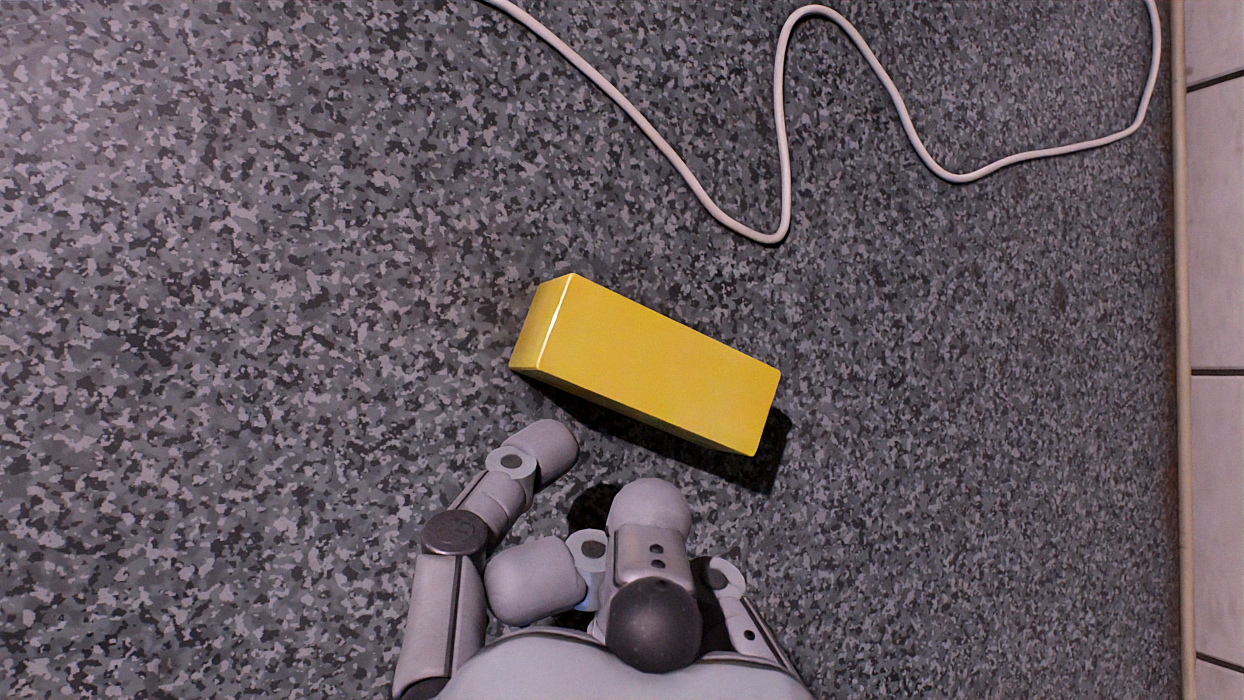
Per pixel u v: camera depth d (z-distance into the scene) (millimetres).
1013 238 351
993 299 345
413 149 236
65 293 198
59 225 198
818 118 304
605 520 263
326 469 225
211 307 213
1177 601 402
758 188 291
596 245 262
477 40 245
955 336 335
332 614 225
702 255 280
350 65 229
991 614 343
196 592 210
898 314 321
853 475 310
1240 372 380
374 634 230
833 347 306
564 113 258
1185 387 400
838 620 306
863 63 314
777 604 293
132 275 205
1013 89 352
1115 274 383
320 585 224
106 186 202
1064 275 366
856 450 311
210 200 213
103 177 202
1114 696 379
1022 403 353
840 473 307
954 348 335
